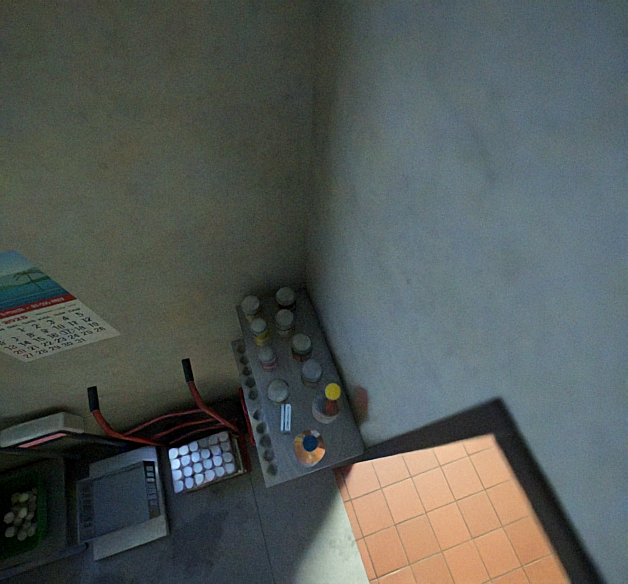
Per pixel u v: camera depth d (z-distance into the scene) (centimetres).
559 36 20.3
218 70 55.8
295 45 56.1
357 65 44.6
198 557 203.6
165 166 67.9
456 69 28.6
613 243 20.5
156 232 82.4
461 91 28.8
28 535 188.4
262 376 113.2
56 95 51.9
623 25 17.3
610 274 21.2
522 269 27.7
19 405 142.9
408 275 47.0
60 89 51.4
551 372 27.8
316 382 104.5
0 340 100.0
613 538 26.4
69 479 221.1
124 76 52.5
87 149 60.3
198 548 205.5
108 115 56.6
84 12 44.8
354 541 207.1
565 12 19.6
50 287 87.3
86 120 56.2
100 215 73.2
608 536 26.8
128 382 157.7
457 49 27.9
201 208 80.2
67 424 151.7
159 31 49.0
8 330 97.2
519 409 32.7
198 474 185.5
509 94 24.5
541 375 28.9
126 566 201.7
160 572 200.5
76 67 49.7
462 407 42.8
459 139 30.5
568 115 21.0
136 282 96.5
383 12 36.2
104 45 48.5
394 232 47.5
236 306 124.0
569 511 30.1
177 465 187.6
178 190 73.8
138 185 69.7
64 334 107.7
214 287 111.1
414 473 222.9
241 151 70.3
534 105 22.9
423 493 218.1
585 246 22.2
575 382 25.8
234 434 232.1
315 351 116.9
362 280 65.8
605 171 19.9
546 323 26.9
